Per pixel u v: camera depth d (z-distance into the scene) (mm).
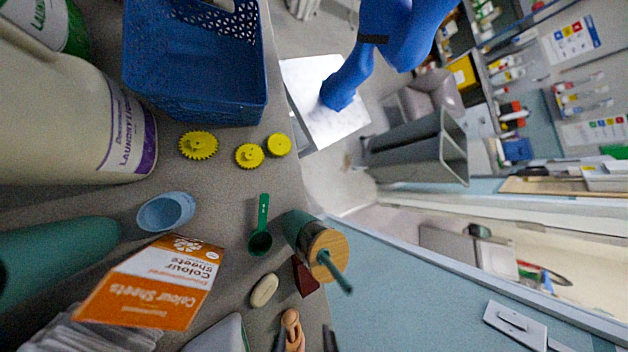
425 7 267
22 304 183
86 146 147
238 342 227
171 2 281
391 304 434
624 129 1487
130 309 146
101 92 167
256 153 343
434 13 271
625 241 626
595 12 1519
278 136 366
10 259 119
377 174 1541
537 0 1644
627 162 787
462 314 373
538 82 1866
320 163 1486
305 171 1388
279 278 332
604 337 284
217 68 335
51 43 191
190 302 168
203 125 309
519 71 1907
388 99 2313
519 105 1855
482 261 1511
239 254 303
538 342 292
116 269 148
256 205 334
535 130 1941
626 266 1979
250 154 336
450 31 2289
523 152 1567
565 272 2069
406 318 390
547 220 787
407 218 2047
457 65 2155
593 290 1792
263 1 433
